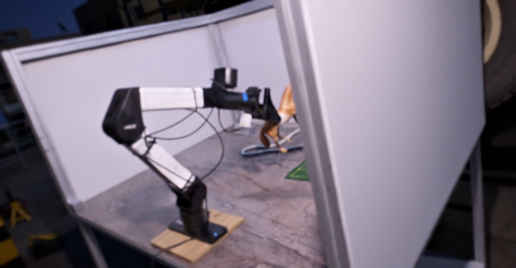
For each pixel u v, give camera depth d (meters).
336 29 0.432
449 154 0.864
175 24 1.693
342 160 0.451
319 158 0.462
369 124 0.510
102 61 1.462
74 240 2.878
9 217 3.742
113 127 0.765
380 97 0.538
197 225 0.936
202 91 0.921
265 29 1.693
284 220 0.934
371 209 0.522
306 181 1.123
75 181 1.392
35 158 6.296
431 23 0.728
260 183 1.189
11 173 5.630
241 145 1.632
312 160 0.459
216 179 1.312
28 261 2.721
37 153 6.688
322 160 0.448
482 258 1.374
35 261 2.695
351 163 0.470
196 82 1.835
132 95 0.777
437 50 0.765
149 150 0.833
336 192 0.454
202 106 0.925
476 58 1.090
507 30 1.171
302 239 0.836
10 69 1.189
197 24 1.782
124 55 1.534
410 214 0.655
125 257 2.450
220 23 1.871
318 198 0.477
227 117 2.007
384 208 0.559
